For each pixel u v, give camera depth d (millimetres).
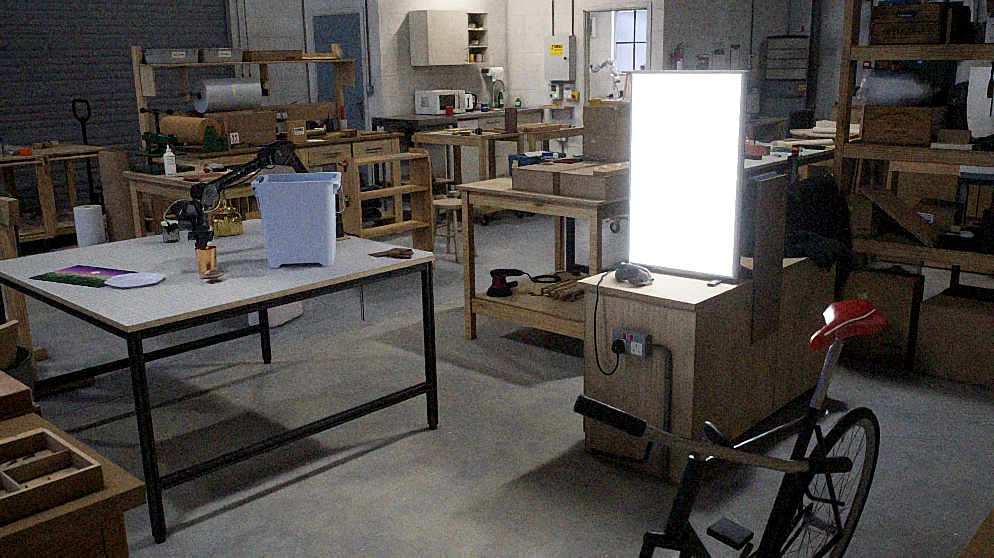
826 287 3991
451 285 6261
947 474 3367
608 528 3034
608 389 3470
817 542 2921
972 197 8018
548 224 8419
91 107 8920
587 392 3546
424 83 10388
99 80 8948
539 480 3384
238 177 3487
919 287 4460
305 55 8042
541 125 9074
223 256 3720
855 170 4861
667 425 3295
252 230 4270
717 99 3250
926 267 6540
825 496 3221
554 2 10704
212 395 4291
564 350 4856
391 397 3645
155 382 4476
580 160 4869
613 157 4769
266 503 3242
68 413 4097
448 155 10075
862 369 4488
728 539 2203
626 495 3258
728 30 10846
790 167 5831
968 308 4237
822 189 4390
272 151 3609
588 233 7971
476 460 3560
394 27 9928
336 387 4370
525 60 11179
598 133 4805
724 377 3378
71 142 8822
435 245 7580
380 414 4032
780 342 3711
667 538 1628
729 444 1545
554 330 4634
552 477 3406
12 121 8396
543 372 4528
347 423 3939
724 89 3225
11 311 4136
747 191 3385
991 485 3274
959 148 4083
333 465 3536
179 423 3967
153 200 7151
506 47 11317
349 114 10408
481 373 4529
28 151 7372
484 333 5175
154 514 2947
